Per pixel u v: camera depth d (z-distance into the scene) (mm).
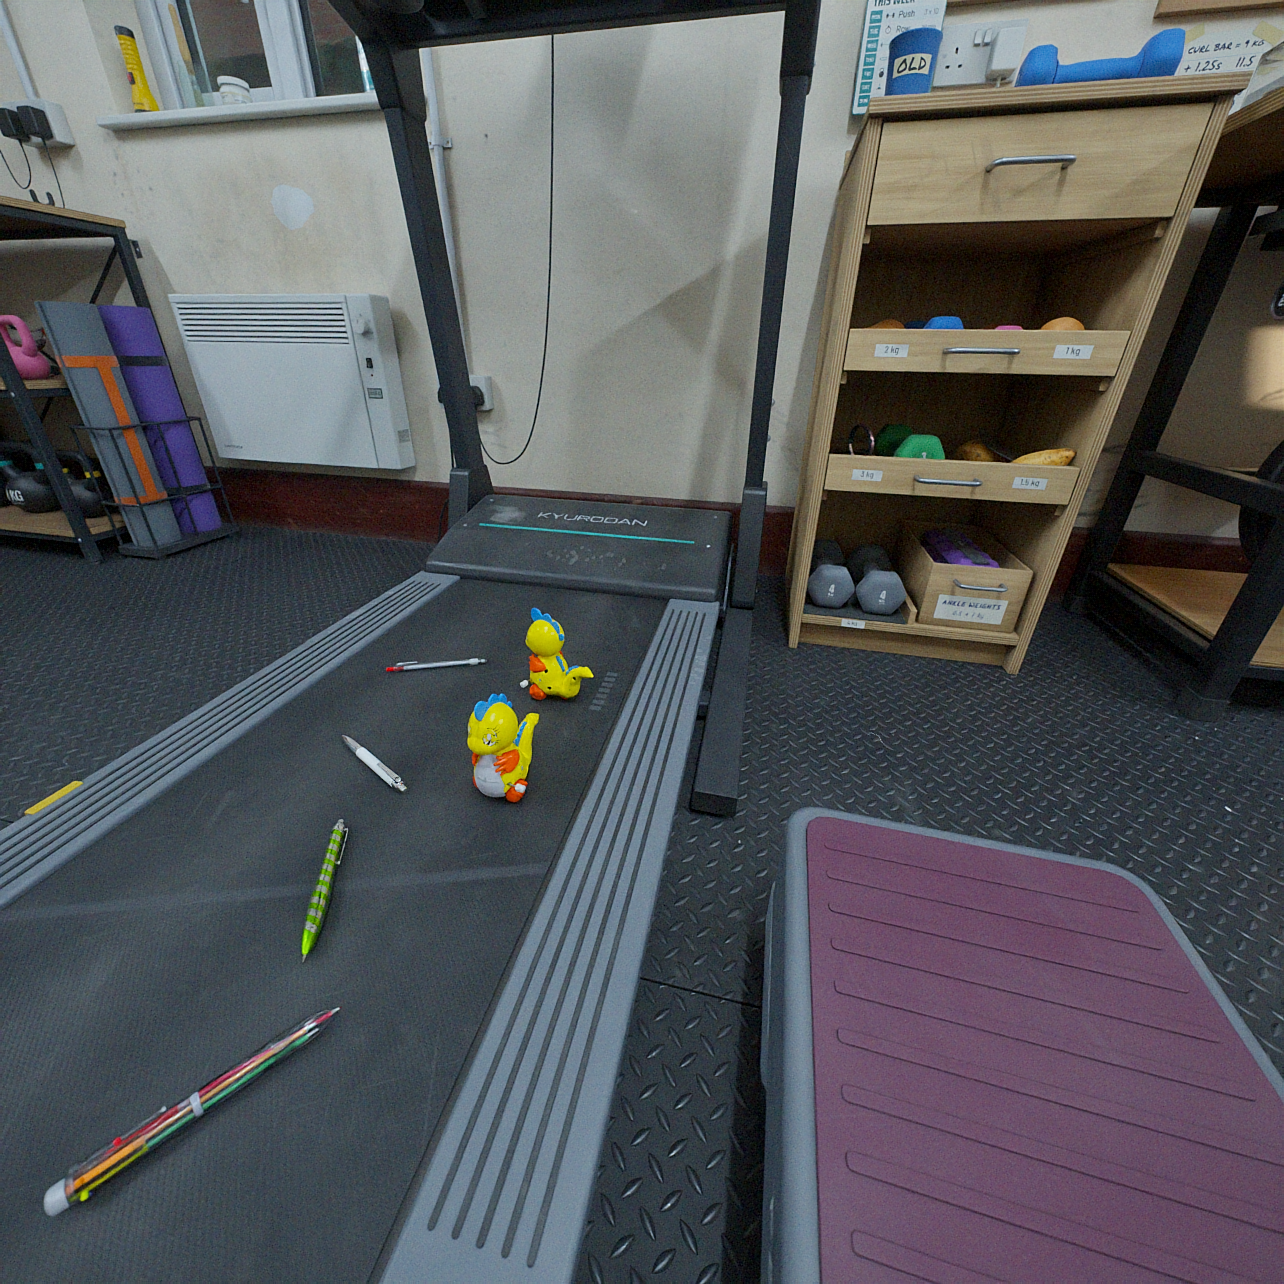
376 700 706
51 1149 309
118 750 819
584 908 442
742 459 1418
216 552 1603
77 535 1458
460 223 1329
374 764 582
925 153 763
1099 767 817
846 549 1406
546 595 1015
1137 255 804
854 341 878
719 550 1067
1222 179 912
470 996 385
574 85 1166
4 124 1400
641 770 589
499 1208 287
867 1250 239
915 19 990
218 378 1549
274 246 1453
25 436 1934
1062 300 1003
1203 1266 236
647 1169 408
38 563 1503
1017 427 1127
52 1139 313
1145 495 1252
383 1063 348
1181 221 735
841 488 978
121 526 1546
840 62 1059
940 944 365
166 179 1442
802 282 1225
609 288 1317
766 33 1065
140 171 1448
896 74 751
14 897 449
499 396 1490
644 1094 449
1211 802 756
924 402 1227
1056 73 747
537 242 1309
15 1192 293
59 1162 304
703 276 1263
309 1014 373
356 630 869
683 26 1087
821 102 1090
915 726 901
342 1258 274
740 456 1416
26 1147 310
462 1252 273
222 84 1315
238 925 430
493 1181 297
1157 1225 248
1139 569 1236
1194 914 603
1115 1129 279
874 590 1065
